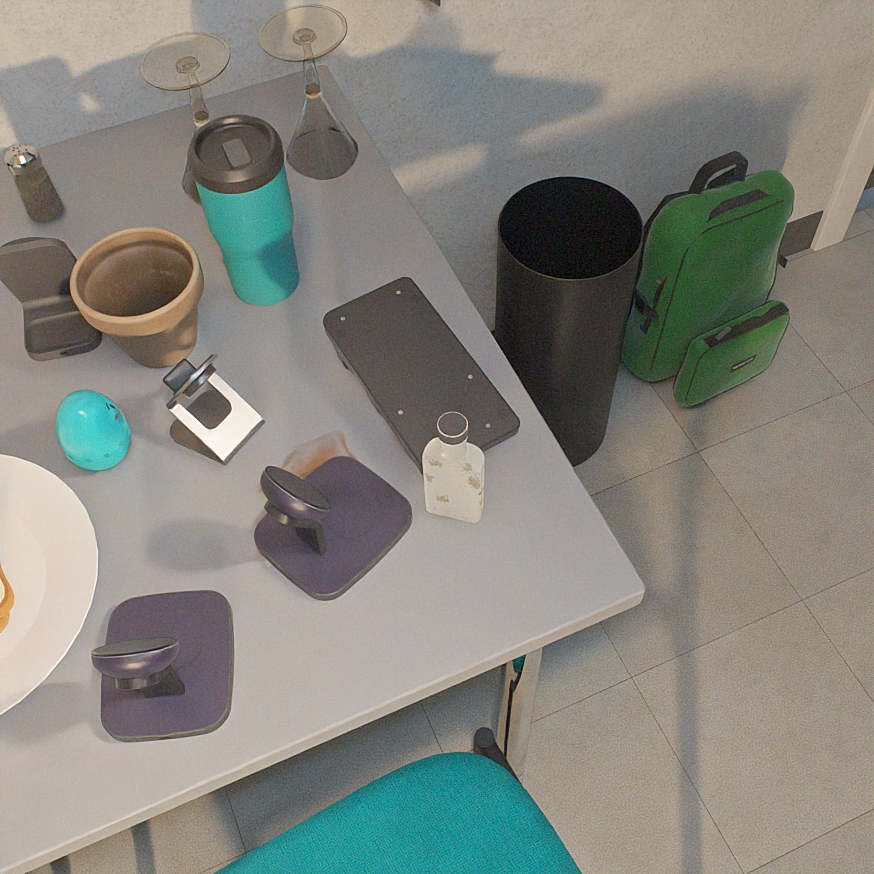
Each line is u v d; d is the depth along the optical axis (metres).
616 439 1.800
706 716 1.524
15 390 0.965
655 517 1.712
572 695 1.547
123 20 1.104
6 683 0.790
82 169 1.132
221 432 0.907
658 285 1.644
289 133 1.156
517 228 1.526
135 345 0.927
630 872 1.407
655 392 1.853
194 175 0.887
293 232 1.070
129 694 0.786
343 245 1.057
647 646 1.587
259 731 0.779
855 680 1.548
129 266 0.959
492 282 1.712
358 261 1.044
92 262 0.933
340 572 0.838
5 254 0.902
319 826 1.027
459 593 0.838
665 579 1.649
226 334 0.996
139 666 0.689
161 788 0.757
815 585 1.636
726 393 1.848
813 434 1.794
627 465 1.769
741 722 1.517
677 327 1.690
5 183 1.123
